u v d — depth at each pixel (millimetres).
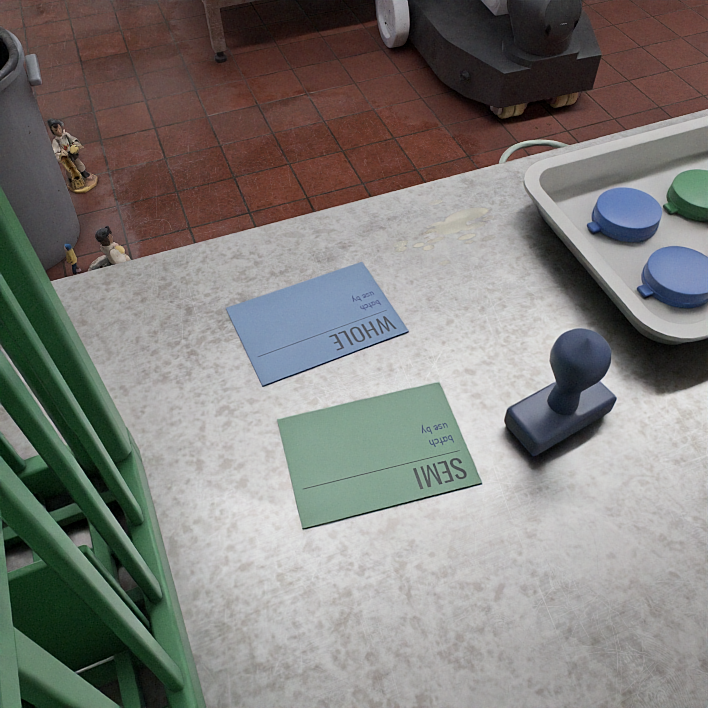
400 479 393
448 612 348
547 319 468
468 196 550
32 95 1450
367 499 386
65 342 294
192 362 451
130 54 2267
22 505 161
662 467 397
